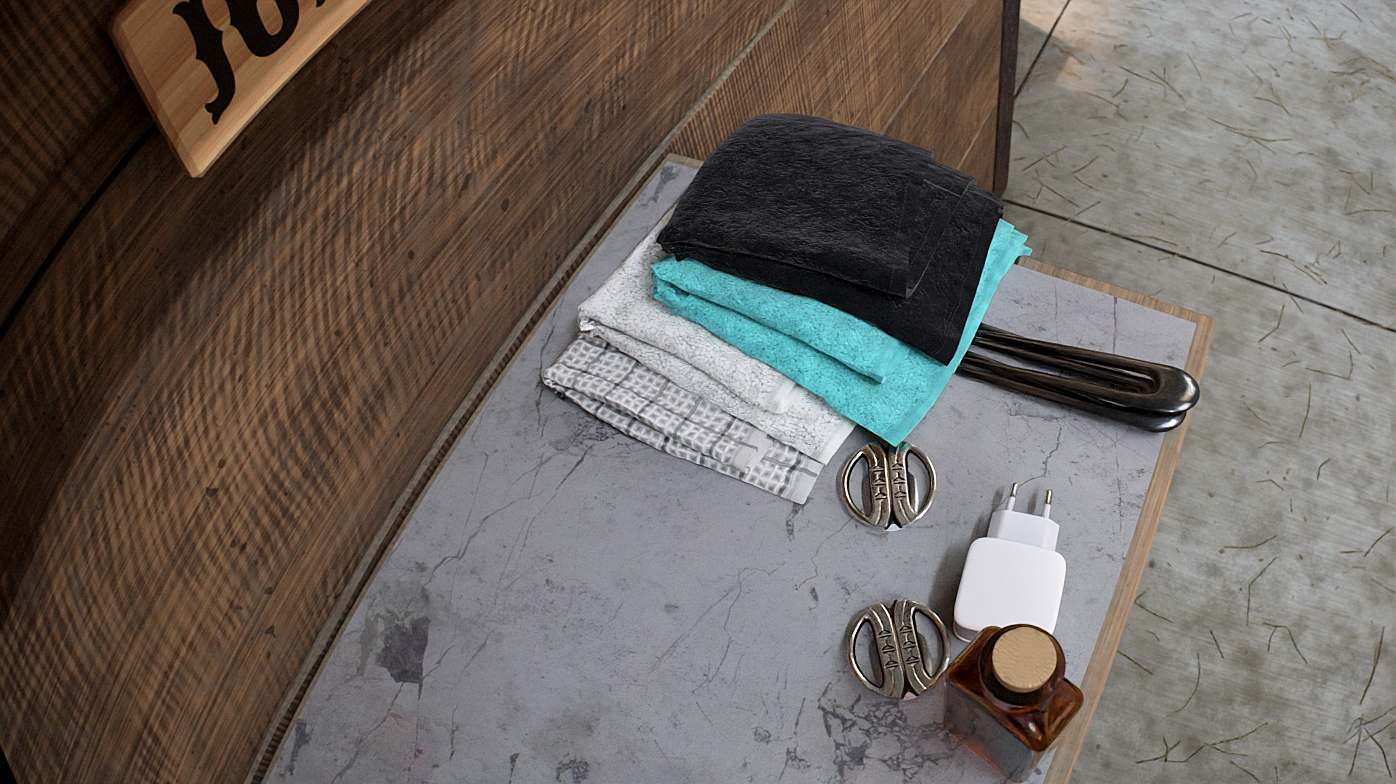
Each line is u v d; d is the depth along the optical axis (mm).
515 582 449
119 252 248
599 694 415
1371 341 1585
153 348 278
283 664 390
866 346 493
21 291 199
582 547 463
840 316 501
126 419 267
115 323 253
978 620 416
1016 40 1513
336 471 414
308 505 397
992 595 422
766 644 434
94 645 251
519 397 518
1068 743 404
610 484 485
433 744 392
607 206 610
